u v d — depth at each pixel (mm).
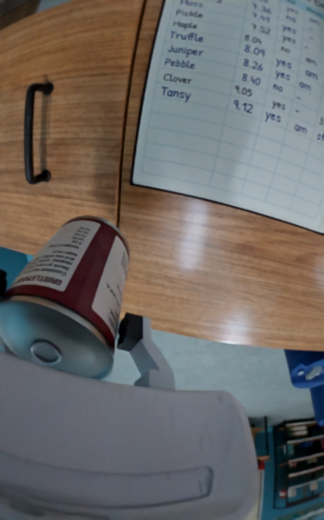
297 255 255
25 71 174
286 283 279
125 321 116
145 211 260
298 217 218
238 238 258
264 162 196
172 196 245
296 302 293
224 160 203
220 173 211
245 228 250
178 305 329
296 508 1285
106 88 188
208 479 55
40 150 234
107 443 54
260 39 127
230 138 191
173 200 247
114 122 209
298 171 193
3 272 92
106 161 234
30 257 1500
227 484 51
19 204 282
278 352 1757
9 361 58
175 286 311
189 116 186
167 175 221
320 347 342
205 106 178
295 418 2796
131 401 72
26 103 167
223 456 64
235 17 117
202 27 131
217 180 215
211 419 79
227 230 255
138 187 245
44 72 177
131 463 51
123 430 61
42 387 59
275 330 330
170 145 204
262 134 182
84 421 57
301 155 183
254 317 320
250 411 2607
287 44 122
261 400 2357
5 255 1217
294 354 943
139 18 139
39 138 226
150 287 319
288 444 2442
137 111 200
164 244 279
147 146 208
